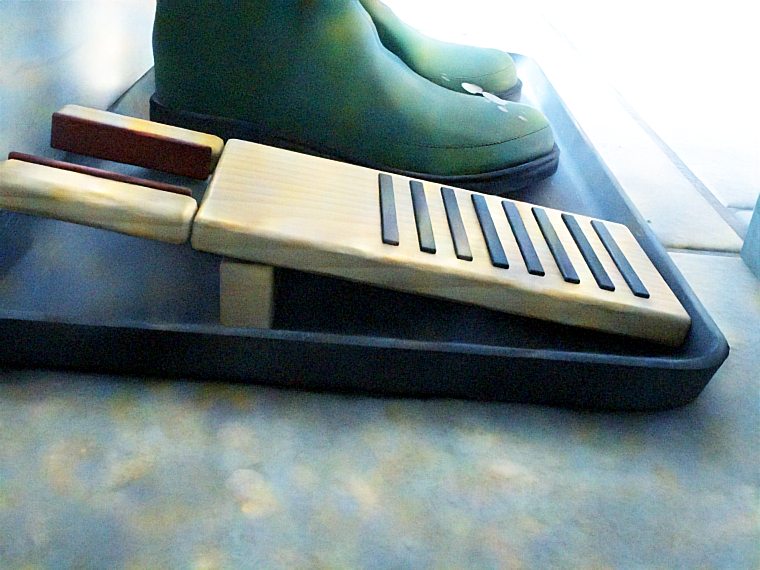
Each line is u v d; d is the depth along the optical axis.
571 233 0.463
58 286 0.424
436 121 0.564
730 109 0.897
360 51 0.555
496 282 0.392
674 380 0.364
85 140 0.444
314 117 0.568
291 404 0.367
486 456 0.346
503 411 0.376
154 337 0.356
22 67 0.521
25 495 0.305
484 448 0.351
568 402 0.375
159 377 0.377
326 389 0.379
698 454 0.360
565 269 0.414
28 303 0.407
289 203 0.410
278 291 0.429
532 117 0.586
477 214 0.454
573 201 0.590
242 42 0.552
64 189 0.368
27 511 0.298
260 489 0.318
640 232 0.496
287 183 0.432
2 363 0.370
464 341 0.409
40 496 0.305
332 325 0.412
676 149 0.765
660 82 0.982
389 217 0.418
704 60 1.118
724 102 0.922
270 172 0.440
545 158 0.583
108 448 0.332
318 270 0.386
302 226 0.390
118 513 0.301
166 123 0.585
